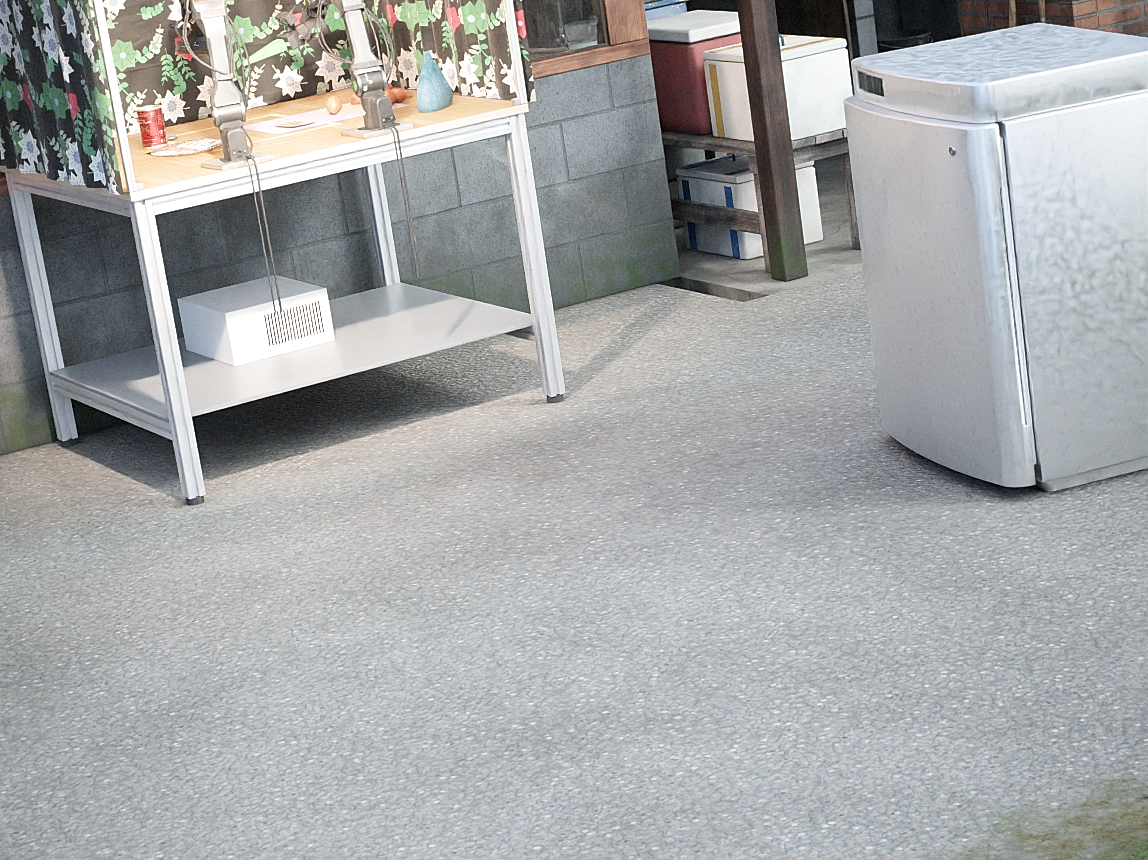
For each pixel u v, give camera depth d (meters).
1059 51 6.497
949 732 5.164
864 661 5.587
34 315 8.207
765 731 5.300
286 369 7.793
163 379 7.382
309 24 7.892
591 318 8.948
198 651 6.253
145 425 7.597
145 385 7.853
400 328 8.096
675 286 9.385
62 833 5.311
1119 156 6.331
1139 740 5.000
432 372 8.541
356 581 6.590
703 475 7.032
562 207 9.103
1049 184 6.289
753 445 7.234
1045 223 6.306
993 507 6.437
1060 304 6.359
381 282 8.757
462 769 5.334
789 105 9.101
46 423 8.358
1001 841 4.670
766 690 5.509
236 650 6.222
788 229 9.025
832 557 6.253
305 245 8.679
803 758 5.144
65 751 5.748
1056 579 5.896
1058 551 6.069
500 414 7.923
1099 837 4.630
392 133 7.563
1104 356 6.423
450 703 5.695
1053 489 6.488
